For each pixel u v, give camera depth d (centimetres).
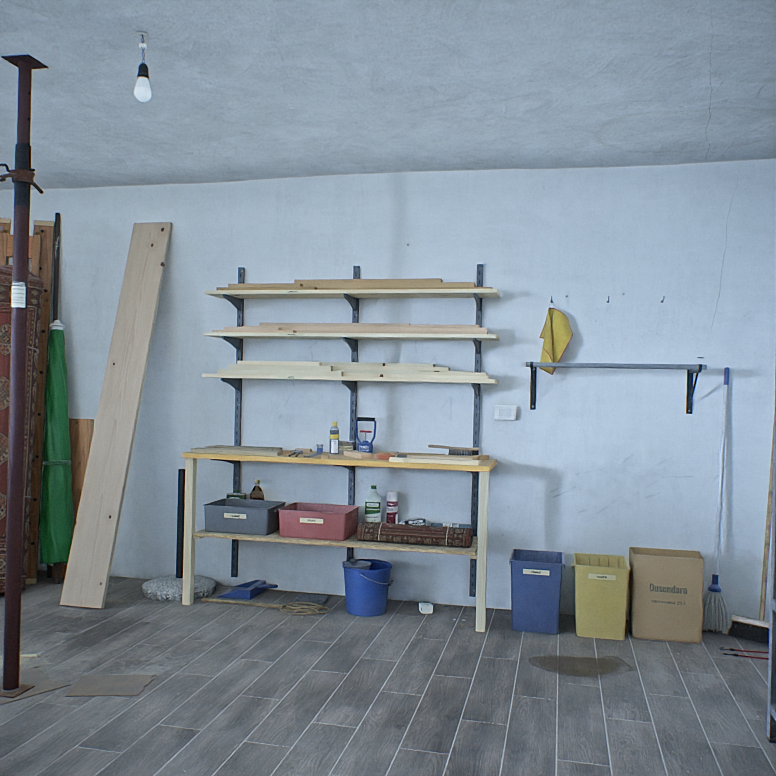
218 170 446.7
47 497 461.1
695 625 378.6
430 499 441.5
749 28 258.6
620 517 418.8
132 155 423.4
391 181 447.3
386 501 447.2
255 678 320.7
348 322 452.6
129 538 483.1
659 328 414.6
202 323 473.0
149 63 305.4
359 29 268.8
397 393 446.0
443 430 440.1
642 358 416.5
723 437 402.5
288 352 460.7
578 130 364.2
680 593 379.8
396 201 446.7
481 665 342.1
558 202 426.7
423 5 250.5
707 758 259.1
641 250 416.8
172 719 279.6
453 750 260.6
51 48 290.4
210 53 294.0
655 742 270.1
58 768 242.3
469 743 266.0
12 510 298.4
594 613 383.6
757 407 403.8
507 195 432.7
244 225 467.1
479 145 391.8
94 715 281.4
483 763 251.9
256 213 465.5
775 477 272.0
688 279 411.3
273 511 428.3
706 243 409.5
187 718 280.7
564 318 419.2
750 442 404.5
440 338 422.9
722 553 407.2
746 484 404.8
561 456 425.6
